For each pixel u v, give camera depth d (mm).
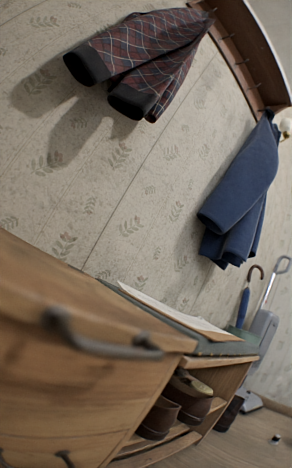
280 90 957
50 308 120
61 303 133
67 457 133
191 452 427
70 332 108
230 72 846
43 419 128
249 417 796
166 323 309
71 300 157
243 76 908
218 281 946
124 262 572
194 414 344
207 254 748
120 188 534
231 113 866
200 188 757
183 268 749
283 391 988
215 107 775
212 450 451
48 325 118
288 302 1333
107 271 539
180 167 672
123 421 199
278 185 1450
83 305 163
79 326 137
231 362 374
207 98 734
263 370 1175
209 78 733
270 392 1042
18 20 265
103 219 513
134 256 593
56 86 381
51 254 436
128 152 534
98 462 179
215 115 779
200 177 750
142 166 571
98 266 520
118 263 559
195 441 487
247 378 1209
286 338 1203
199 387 525
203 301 882
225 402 523
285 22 1021
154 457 328
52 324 117
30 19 283
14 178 363
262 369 1184
